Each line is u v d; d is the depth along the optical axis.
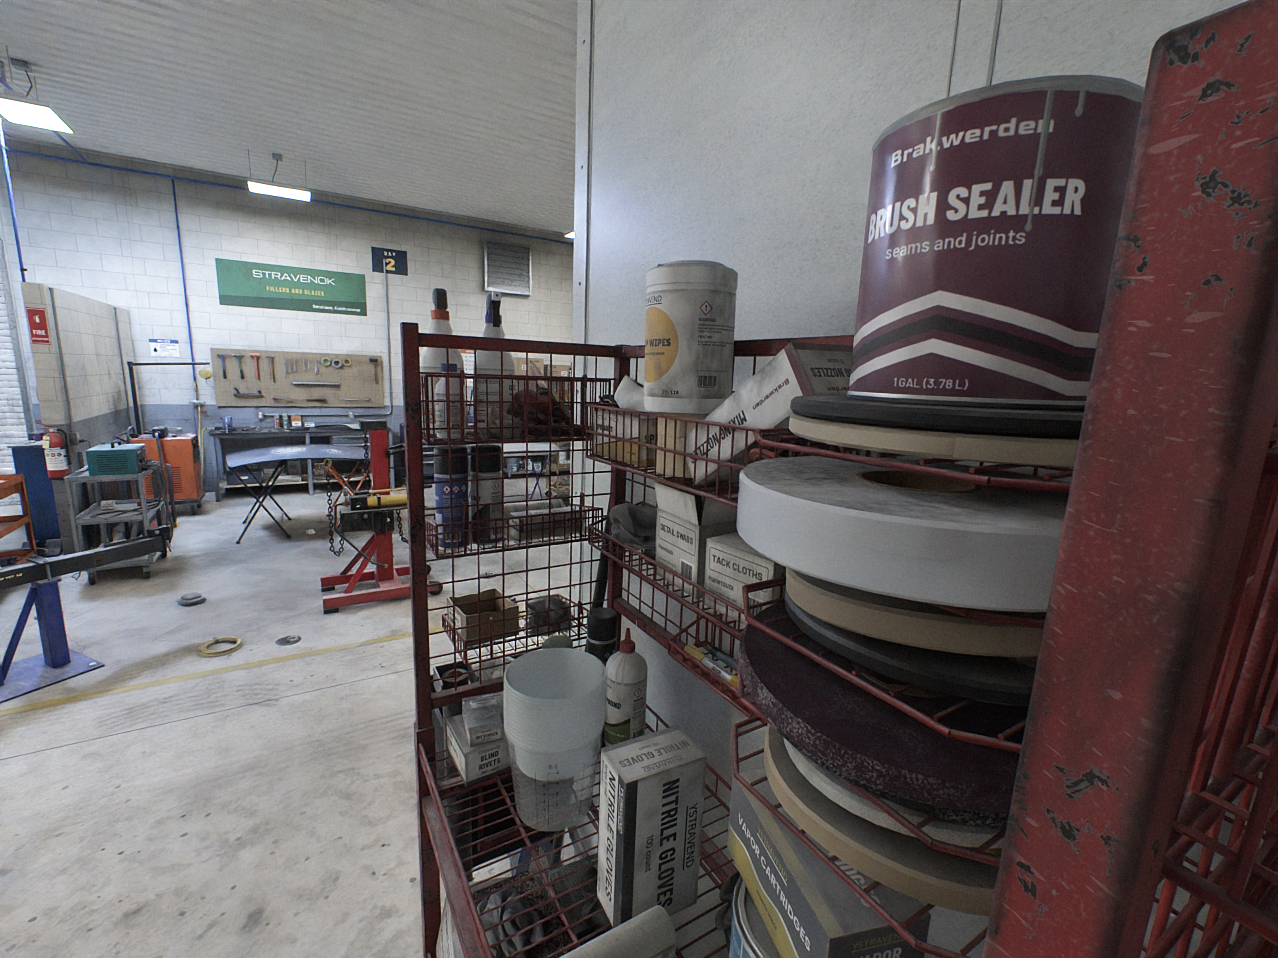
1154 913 0.569
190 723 2.850
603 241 1.469
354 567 5.129
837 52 0.823
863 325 0.425
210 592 4.459
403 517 6.889
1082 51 0.574
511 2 3.692
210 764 2.567
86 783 2.425
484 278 9.065
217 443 7.710
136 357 7.173
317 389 8.237
